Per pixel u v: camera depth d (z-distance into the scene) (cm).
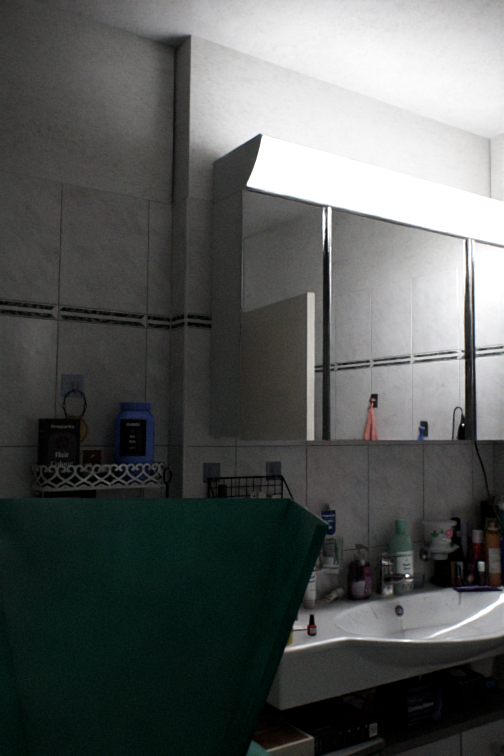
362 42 205.1
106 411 190.3
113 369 192.0
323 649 171.6
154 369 198.7
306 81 224.1
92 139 193.2
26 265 180.7
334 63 217.0
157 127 204.3
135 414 183.6
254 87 212.9
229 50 208.7
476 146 268.0
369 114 238.4
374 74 223.5
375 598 216.3
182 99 204.6
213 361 197.2
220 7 188.7
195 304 196.9
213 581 86.8
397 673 184.8
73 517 90.1
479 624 217.7
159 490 197.5
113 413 191.3
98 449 188.5
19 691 77.6
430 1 185.2
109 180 195.2
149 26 198.0
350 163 199.7
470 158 265.7
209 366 198.2
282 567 81.4
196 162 200.4
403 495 236.3
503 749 200.5
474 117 253.7
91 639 81.5
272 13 191.2
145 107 202.5
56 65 188.7
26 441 178.3
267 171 188.1
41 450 173.3
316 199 201.0
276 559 86.5
